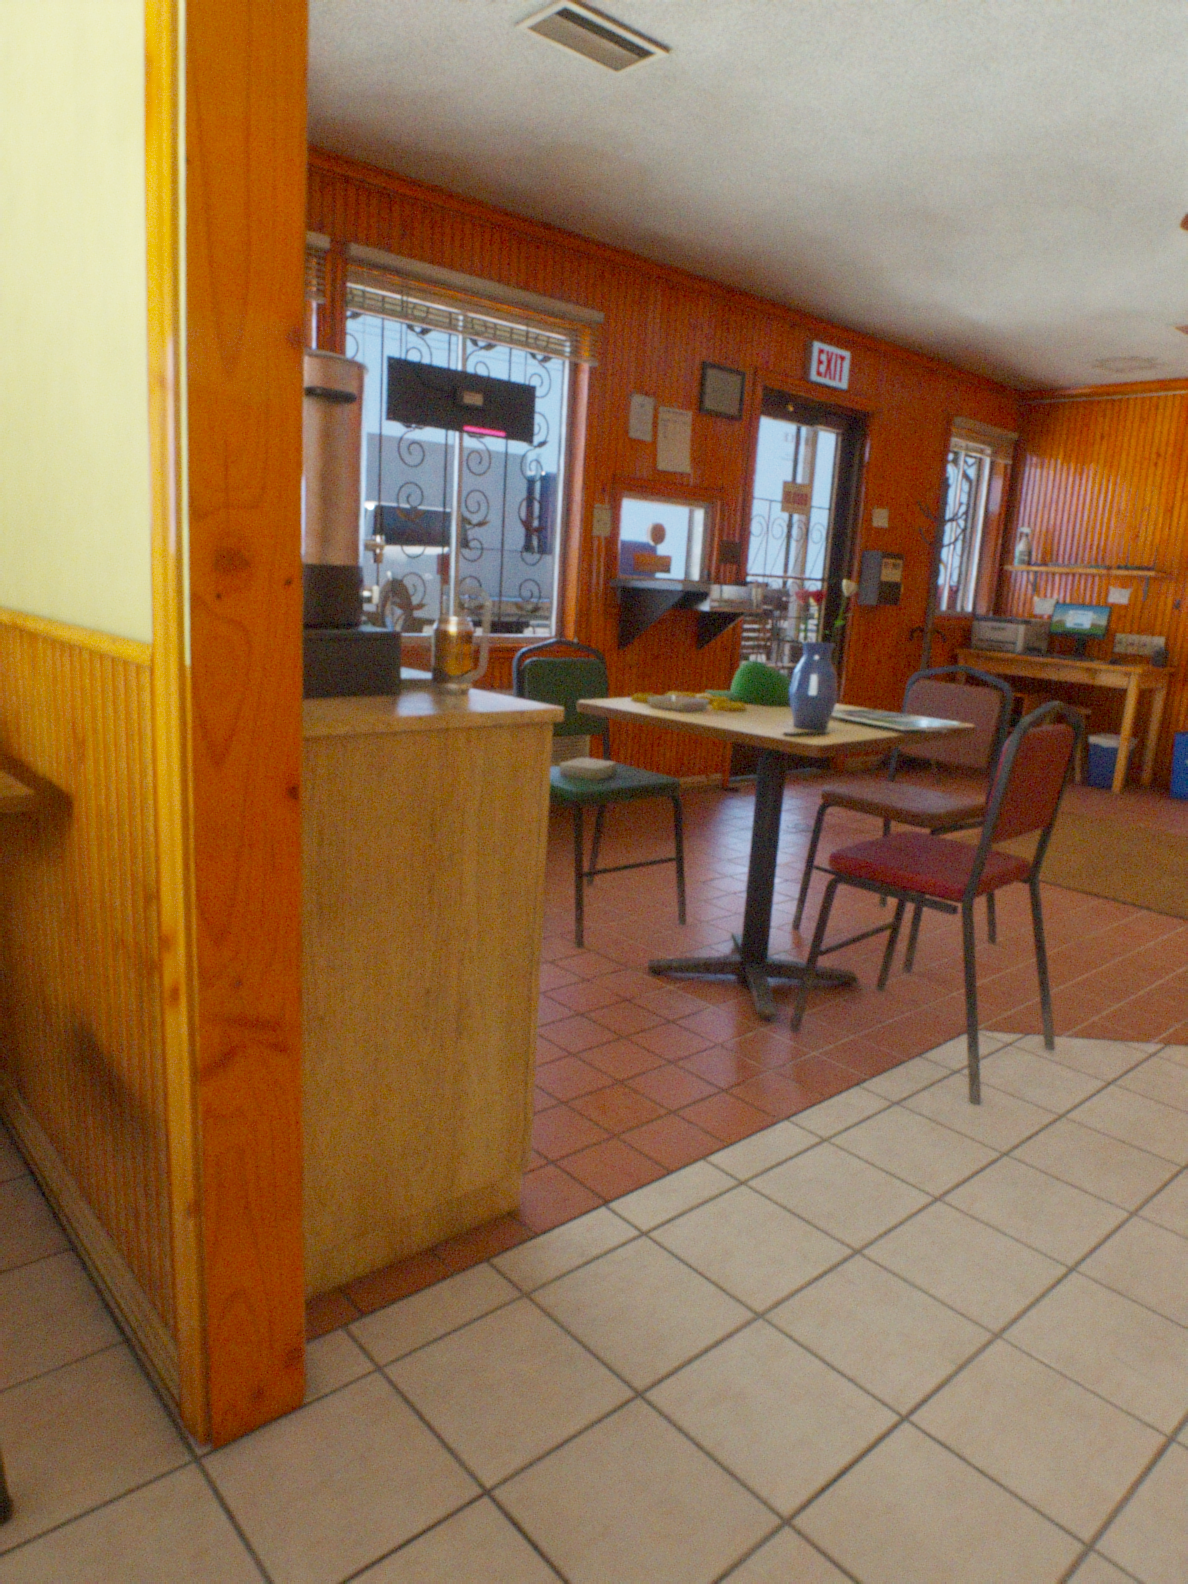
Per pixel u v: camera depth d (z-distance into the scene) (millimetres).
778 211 3814
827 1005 2713
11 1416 1263
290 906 1169
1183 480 6123
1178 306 4630
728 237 4142
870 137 3128
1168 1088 2343
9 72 1355
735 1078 2280
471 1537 1146
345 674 1566
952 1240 1742
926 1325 1532
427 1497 1194
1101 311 4807
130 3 1012
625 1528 1169
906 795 3178
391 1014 1511
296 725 1131
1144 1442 1328
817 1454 1288
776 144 3227
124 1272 1438
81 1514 1140
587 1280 1592
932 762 6020
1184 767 5983
